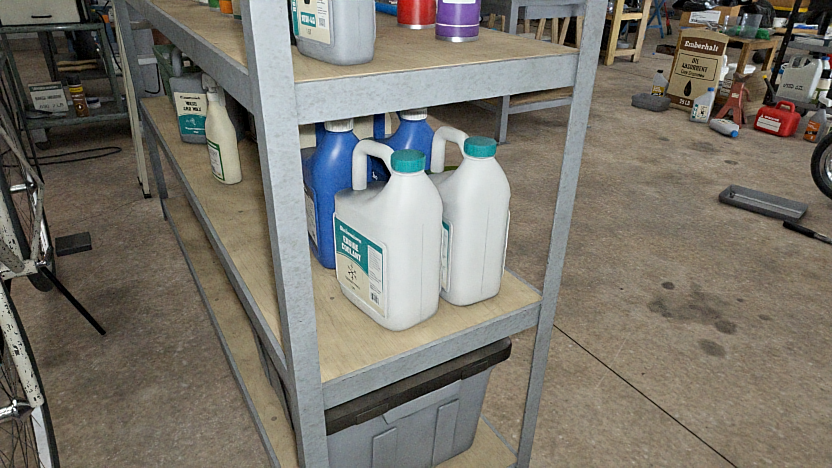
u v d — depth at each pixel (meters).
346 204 0.858
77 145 3.103
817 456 1.310
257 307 0.933
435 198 0.810
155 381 1.485
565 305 1.834
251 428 1.351
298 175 0.606
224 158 1.345
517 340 1.668
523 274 1.999
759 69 5.401
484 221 0.875
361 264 0.872
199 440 1.316
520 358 1.597
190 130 1.622
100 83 4.375
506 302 0.959
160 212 2.382
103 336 1.646
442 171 0.987
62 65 3.717
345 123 0.927
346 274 0.925
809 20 5.827
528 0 2.954
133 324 1.699
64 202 2.450
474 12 0.803
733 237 2.284
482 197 0.851
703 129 3.611
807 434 1.369
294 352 0.709
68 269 1.967
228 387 1.471
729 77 3.881
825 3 3.302
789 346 1.669
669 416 1.412
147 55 2.297
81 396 1.432
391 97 0.631
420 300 0.875
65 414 1.378
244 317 1.595
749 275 2.024
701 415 1.417
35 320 1.707
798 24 5.617
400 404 0.943
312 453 0.808
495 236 0.902
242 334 1.527
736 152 3.223
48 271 1.511
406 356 0.833
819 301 1.884
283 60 0.544
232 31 0.857
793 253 2.175
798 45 3.460
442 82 0.659
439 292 0.927
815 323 1.774
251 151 1.601
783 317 1.799
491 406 1.430
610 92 4.451
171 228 2.255
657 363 1.589
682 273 2.027
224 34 0.830
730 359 1.611
